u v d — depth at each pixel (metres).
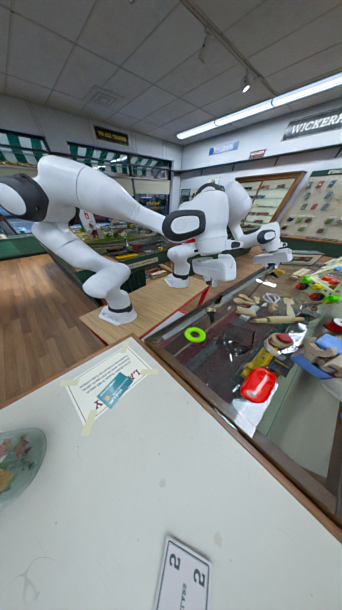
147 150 4.050
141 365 0.414
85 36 1.538
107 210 0.346
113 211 0.355
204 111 2.833
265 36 1.552
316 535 0.202
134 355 0.441
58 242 0.417
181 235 0.348
